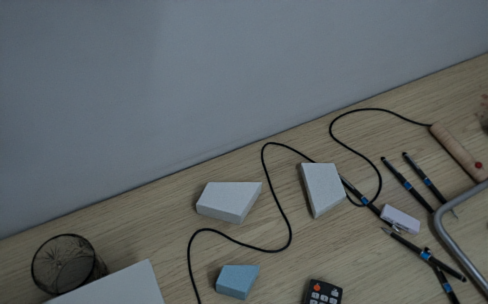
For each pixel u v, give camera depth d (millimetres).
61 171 625
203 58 562
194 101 626
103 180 689
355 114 828
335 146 792
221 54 571
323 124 815
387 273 682
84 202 716
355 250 699
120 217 714
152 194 735
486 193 755
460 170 776
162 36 504
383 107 838
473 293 671
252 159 774
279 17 563
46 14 421
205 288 663
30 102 499
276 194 742
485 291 655
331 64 704
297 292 664
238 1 511
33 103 502
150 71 540
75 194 687
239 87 645
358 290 668
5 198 619
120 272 573
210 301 654
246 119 725
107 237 697
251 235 705
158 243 694
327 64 699
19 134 532
